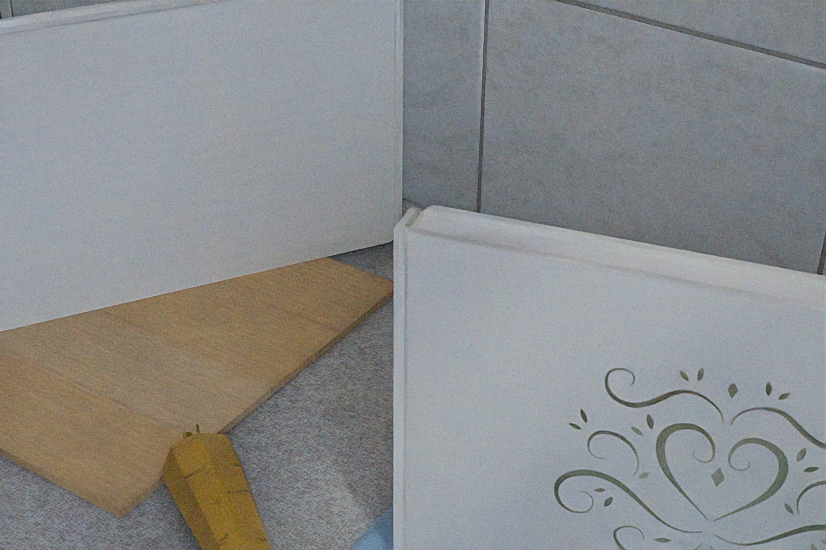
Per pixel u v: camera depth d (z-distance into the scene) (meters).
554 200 0.740
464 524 0.505
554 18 0.687
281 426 0.601
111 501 0.551
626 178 0.705
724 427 0.442
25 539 0.537
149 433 0.589
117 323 0.662
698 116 0.663
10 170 0.615
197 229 0.674
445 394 0.476
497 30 0.712
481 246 0.439
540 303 0.442
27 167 0.618
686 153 0.676
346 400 0.617
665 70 0.662
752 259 0.680
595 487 0.474
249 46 0.636
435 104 0.760
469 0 0.714
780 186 0.652
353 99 0.675
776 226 0.664
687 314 0.425
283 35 0.641
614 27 0.669
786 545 0.457
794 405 0.428
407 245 0.450
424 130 0.774
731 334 0.423
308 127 0.672
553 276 0.435
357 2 0.649
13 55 0.588
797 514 0.449
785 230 0.662
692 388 0.438
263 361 0.636
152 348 0.644
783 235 0.664
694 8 0.638
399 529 0.519
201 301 0.679
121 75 0.615
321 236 0.709
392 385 0.628
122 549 0.533
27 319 0.658
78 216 0.642
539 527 0.493
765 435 0.438
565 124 0.713
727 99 0.649
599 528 0.483
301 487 0.566
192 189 0.661
